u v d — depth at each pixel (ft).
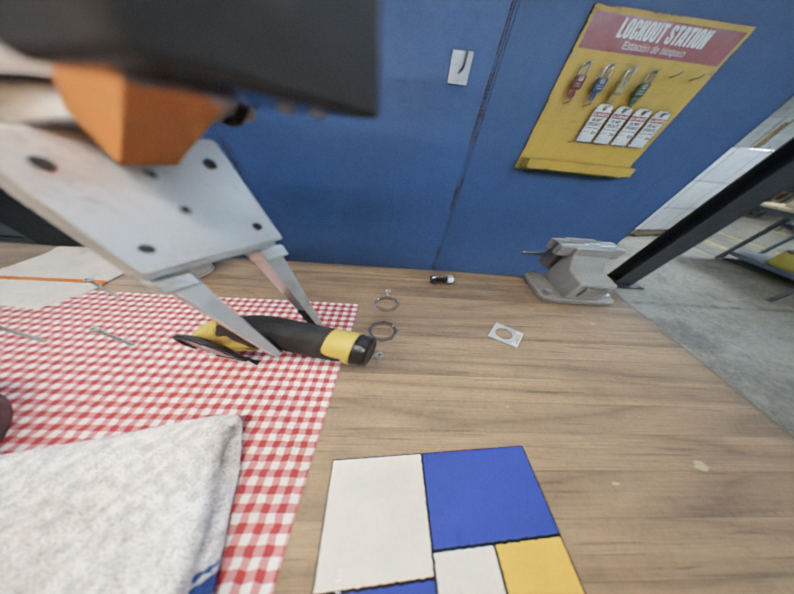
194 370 0.905
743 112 3.030
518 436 0.812
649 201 4.149
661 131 3.204
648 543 0.619
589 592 0.542
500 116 3.098
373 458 0.720
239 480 0.649
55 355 0.905
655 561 0.593
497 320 1.315
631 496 0.700
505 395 0.937
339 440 0.754
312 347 0.621
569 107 2.989
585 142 3.332
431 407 0.870
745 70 2.692
